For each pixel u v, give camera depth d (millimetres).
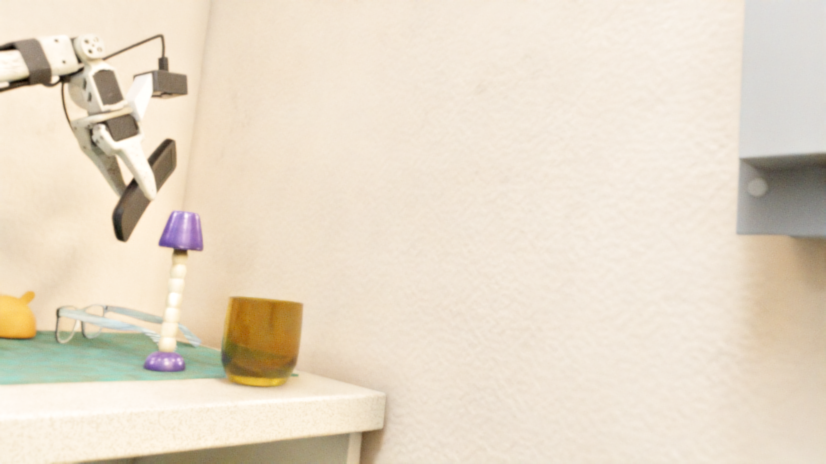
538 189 599
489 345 612
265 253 900
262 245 908
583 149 572
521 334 589
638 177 532
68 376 579
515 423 580
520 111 627
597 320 539
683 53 521
